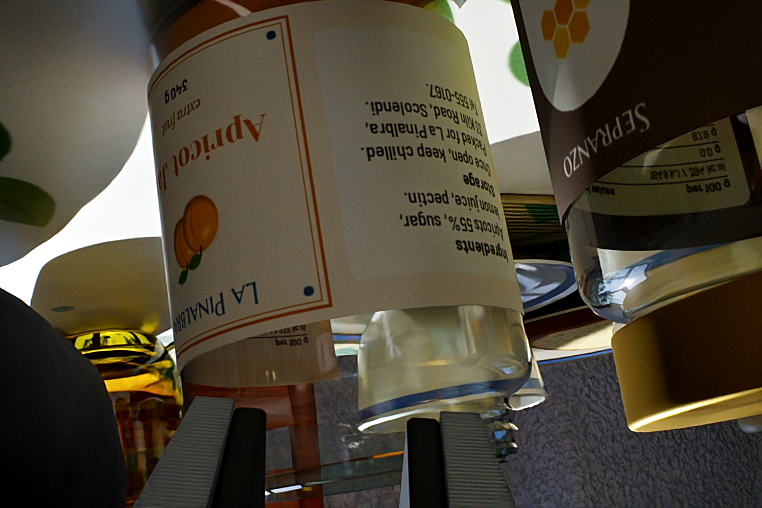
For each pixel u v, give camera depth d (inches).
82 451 11.73
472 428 2.48
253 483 2.27
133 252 15.58
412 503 2.23
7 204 12.76
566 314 22.47
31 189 12.43
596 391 64.93
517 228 17.18
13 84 9.75
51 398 11.29
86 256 15.38
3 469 10.24
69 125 10.88
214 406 2.49
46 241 14.40
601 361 65.95
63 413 11.43
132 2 8.73
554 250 19.07
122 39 9.32
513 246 18.29
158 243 15.36
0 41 8.92
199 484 2.17
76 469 11.46
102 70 9.82
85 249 15.05
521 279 19.20
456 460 2.33
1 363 10.88
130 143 11.63
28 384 11.01
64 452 11.10
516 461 66.47
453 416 2.53
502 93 12.03
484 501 2.18
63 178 12.27
